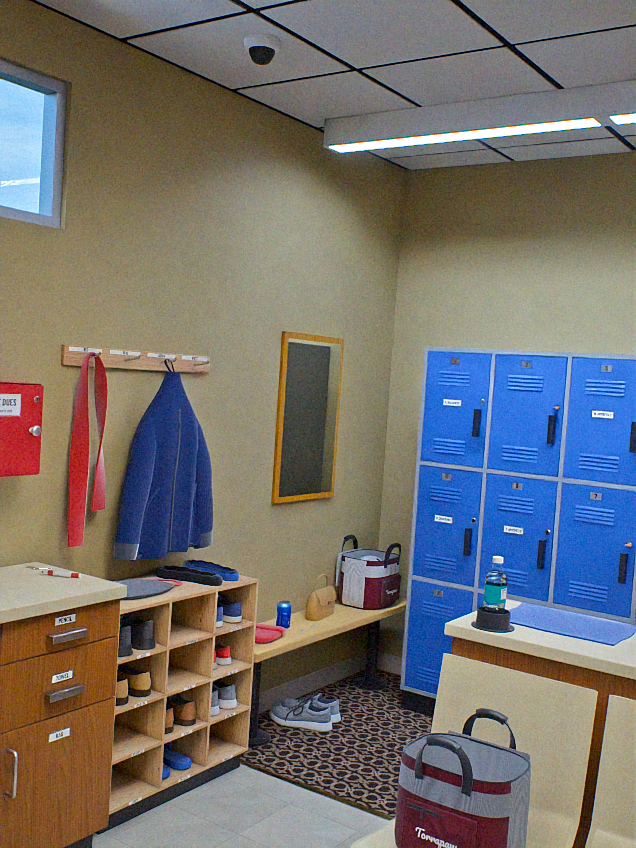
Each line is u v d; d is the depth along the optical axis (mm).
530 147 4372
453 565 4362
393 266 5009
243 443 4087
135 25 3136
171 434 3503
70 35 3138
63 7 3018
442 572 4396
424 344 4961
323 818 3362
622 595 3911
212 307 3843
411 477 5013
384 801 3530
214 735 3817
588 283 4449
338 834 3251
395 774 3779
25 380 3109
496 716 2398
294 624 4279
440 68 3363
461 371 4330
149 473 3445
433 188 4922
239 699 3738
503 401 4211
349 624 4373
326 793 3562
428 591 4439
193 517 3695
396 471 5067
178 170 3613
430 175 4932
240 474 4089
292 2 2869
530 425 4138
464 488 4326
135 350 3509
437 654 4415
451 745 2169
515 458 4180
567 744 2426
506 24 2917
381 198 4850
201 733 3527
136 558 3450
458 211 4840
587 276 4452
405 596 5041
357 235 4693
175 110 3572
